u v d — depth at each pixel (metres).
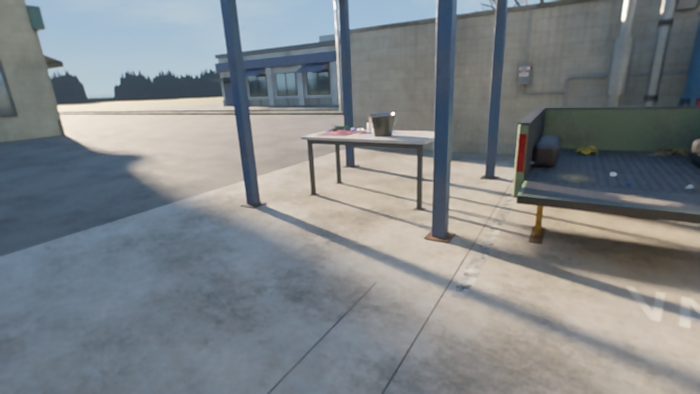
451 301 2.256
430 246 3.031
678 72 5.041
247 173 4.184
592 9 5.370
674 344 1.816
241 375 1.741
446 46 2.697
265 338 1.994
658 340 1.848
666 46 4.730
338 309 2.225
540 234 3.155
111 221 3.991
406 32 6.855
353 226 3.540
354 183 5.117
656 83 4.865
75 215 4.253
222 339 2.001
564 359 1.751
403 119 7.359
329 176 5.587
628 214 2.159
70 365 1.856
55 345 2.013
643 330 1.925
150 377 1.754
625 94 5.071
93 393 1.674
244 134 4.037
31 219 4.179
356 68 7.585
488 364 1.741
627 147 3.738
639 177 2.748
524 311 2.127
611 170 3.010
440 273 2.594
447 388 1.615
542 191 2.512
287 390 1.642
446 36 2.678
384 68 7.271
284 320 2.142
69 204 4.710
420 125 7.210
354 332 2.010
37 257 3.156
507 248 2.933
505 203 4.004
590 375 1.651
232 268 2.803
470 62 6.424
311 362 1.804
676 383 1.588
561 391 1.573
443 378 1.670
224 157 7.633
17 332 2.141
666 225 3.240
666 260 2.634
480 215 3.682
